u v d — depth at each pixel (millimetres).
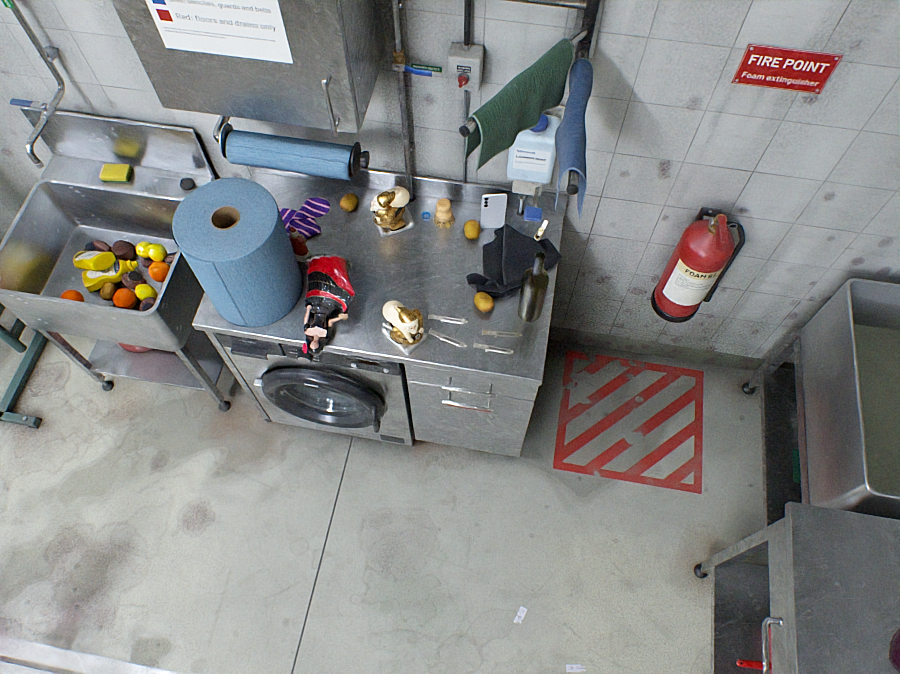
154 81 1677
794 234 2194
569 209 2285
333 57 1513
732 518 2724
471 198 2297
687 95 1798
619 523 2717
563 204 2240
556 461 2833
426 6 1703
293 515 2736
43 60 2033
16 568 2646
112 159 2439
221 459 2843
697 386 2983
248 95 1662
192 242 1812
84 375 3019
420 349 2066
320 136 2189
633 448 2858
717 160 1978
